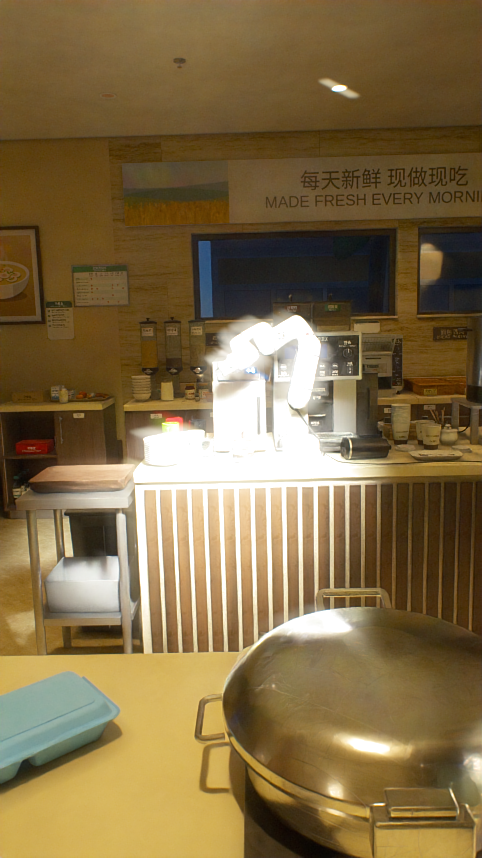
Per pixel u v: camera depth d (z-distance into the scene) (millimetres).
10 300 5112
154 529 2495
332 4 2947
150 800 843
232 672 894
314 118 4605
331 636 873
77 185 4981
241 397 2702
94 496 2508
